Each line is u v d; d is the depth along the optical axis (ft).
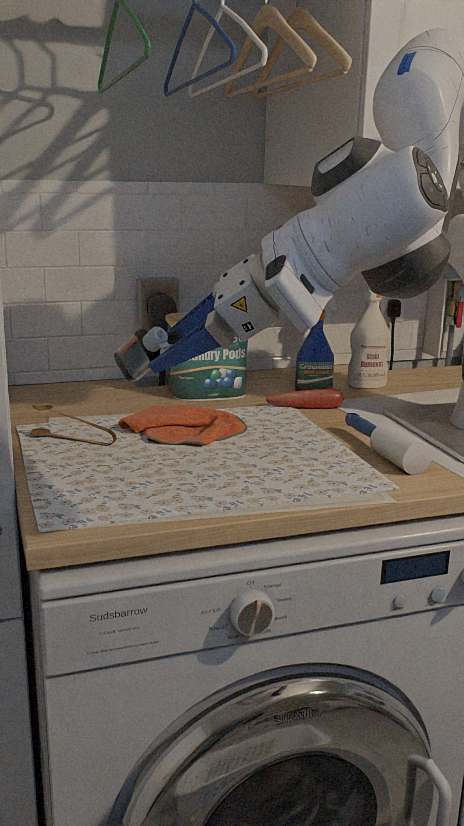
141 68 5.296
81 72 5.186
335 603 3.703
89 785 3.583
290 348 6.230
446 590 3.900
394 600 3.803
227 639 3.568
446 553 3.827
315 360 5.447
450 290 6.517
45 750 3.729
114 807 3.693
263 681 3.699
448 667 4.082
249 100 5.586
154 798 3.528
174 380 5.334
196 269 5.799
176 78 5.386
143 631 3.415
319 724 3.679
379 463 4.263
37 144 5.230
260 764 3.624
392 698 3.900
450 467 4.219
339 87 4.535
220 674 3.633
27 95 5.124
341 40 4.468
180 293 5.814
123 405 5.207
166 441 4.464
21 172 5.250
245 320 2.674
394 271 2.777
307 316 2.467
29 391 5.486
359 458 4.294
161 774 3.538
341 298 6.243
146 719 3.576
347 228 2.447
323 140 4.787
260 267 2.626
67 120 5.245
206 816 3.631
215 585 3.462
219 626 3.533
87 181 5.374
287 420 4.923
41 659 3.425
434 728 4.181
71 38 5.108
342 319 6.301
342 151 2.679
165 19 5.254
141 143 5.439
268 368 6.221
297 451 4.383
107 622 3.345
